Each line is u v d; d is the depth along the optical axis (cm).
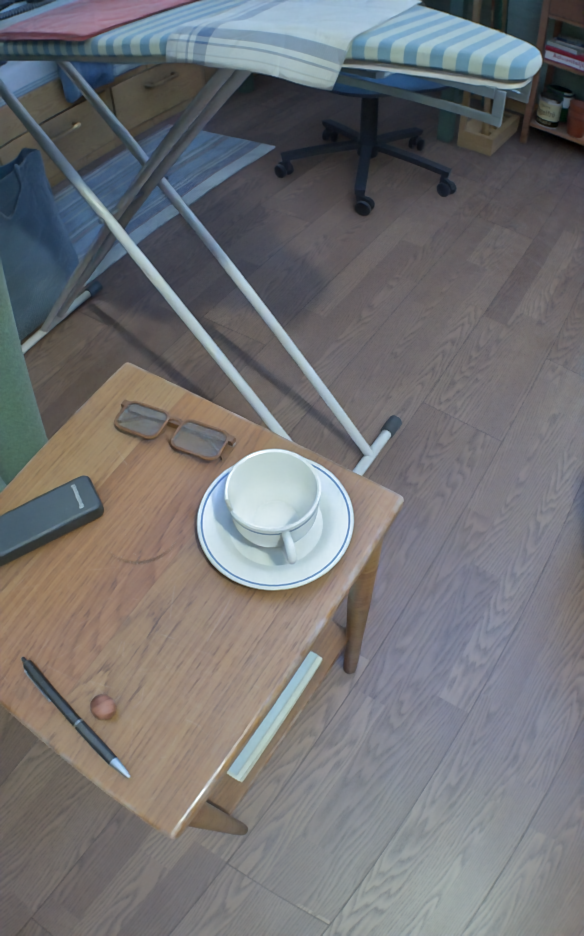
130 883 82.3
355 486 58.1
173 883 82.6
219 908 80.3
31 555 54.6
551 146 209.6
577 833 84.1
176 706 47.0
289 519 55.0
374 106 167.8
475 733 95.7
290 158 182.2
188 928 78.2
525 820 86.5
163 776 43.8
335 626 88.2
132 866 84.0
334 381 138.5
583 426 130.5
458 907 79.0
